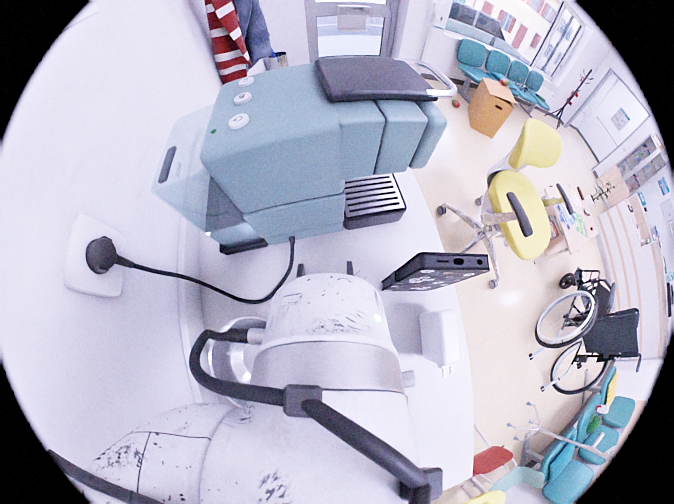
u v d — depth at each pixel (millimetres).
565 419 684
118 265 155
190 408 57
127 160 182
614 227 909
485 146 1610
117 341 136
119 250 160
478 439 845
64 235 84
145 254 223
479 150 1585
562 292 1138
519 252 734
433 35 1330
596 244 1268
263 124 140
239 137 137
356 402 57
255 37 522
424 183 1444
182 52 255
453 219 1354
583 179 1624
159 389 173
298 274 148
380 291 333
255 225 266
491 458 475
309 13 1202
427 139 167
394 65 155
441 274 190
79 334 85
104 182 142
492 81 1290
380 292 332
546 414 786
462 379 279
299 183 203
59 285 72
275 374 68
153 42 148
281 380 65
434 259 174
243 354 302
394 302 327
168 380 198
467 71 1482
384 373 71
